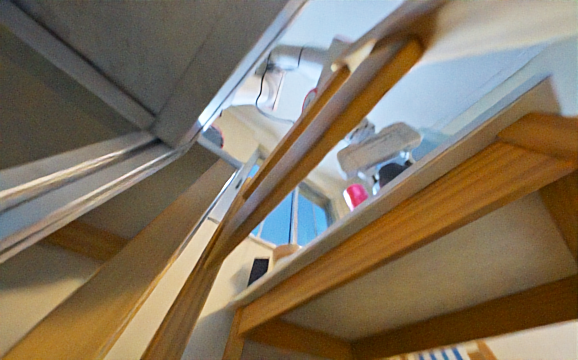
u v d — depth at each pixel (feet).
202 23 0.582
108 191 0.498
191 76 0.565
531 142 0.626
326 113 0.472
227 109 5.738
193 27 0.589
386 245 0.888
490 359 1.939
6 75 0.858
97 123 0.985
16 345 0.307
